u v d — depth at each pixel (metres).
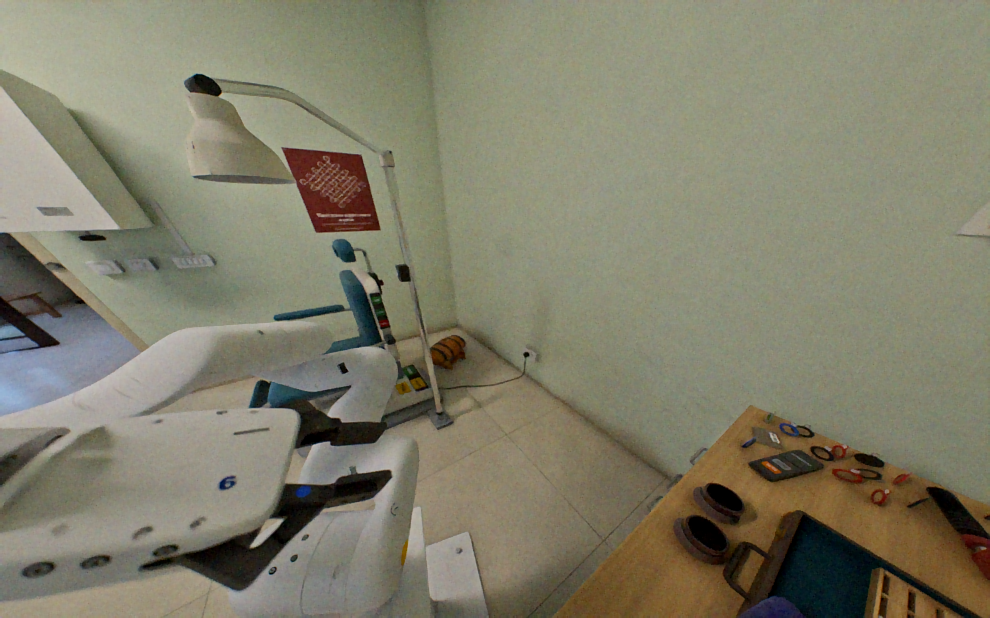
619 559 0.419
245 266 1.574
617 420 1.277
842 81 0.490
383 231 1.887
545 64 0.963
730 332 0.771
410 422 1.473
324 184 1.578
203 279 1.503
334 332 2.065
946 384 0.508
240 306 1.659
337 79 1.391
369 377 0.422
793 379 0.690
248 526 0.134
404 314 2.320
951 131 0.426
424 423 1.464
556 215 1.159
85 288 1.289
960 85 0.410
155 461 0.139
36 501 0.111
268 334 0.309
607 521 0.988
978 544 0.413
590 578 0.397
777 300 0.664
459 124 1.523
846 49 0.477
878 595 0.359
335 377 0.419
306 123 1.411
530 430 1.407
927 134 0.443
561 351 1.454
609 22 0.758
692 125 0.685
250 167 0.348
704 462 0.578
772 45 0.541
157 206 1.275
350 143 1.549
